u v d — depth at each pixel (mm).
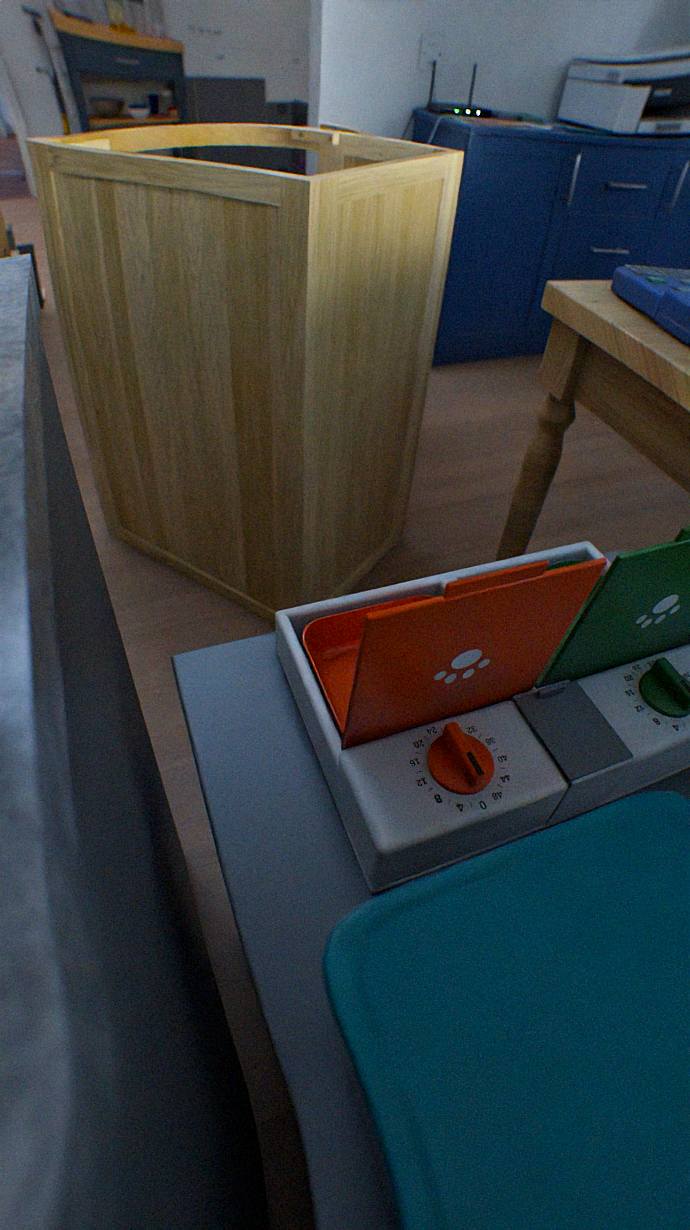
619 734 423
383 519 1490
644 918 255
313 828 435
